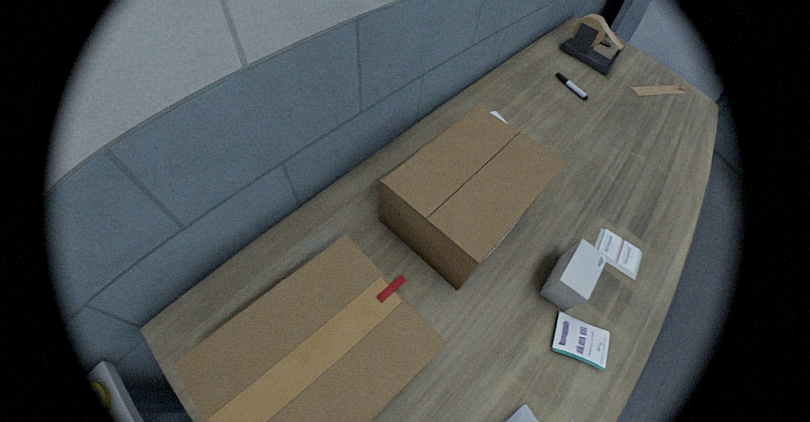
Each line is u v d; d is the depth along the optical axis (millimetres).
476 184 548
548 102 917
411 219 549
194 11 298
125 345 527
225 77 378
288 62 435
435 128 828
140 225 413
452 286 601
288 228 649
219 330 397
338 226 658
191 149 406
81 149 289
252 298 568
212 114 398
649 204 735
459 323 565
